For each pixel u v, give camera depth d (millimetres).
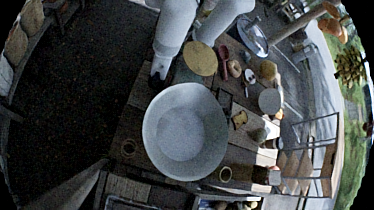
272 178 637
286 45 2817
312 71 3155
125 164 1076
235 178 598
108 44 1360
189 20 297
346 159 4298
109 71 1324
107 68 1319
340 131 1239
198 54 539
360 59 281
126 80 1373
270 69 762
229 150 670
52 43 1087
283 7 2713
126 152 494
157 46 374
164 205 445
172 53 392
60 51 1145
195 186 1219
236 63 757
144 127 362
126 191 413
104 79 1294
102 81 1283
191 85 433
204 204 621
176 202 461
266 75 803
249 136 732
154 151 382
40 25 743
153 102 382
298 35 2742
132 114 544
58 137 1037
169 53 387
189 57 522
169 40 343
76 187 172
